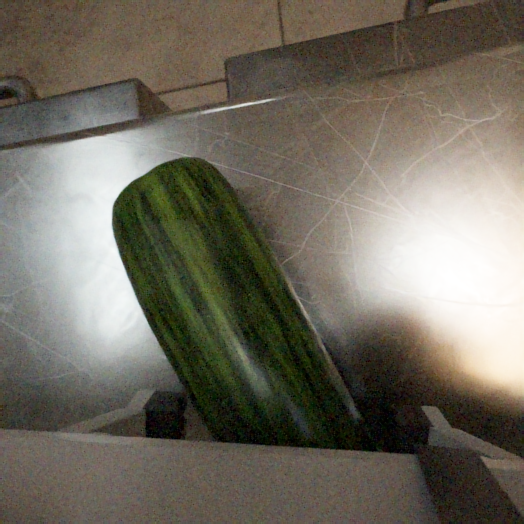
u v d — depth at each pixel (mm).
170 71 961
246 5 937
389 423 148
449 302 165
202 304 134
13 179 203
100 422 128
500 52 167
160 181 144
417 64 174
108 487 87
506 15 222
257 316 135
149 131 192
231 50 937
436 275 166
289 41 914
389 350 168
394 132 172
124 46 986
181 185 144
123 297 189
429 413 144
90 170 196
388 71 175
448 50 226
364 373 169
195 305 134
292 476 92
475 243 164
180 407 149
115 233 151
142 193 144
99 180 195
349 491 88
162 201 142
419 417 141
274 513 81
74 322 193
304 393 132
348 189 174
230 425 132
